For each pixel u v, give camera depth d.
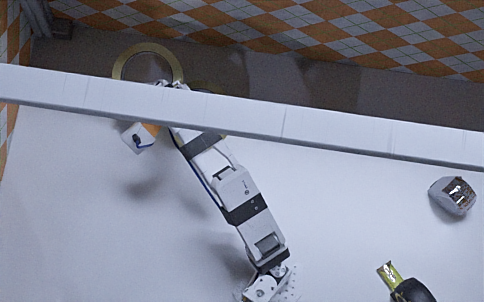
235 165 1.510
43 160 1.730
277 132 1.045
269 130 1.045
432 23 1.579
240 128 1.046
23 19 1.706
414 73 1.771
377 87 1.765
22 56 1.733
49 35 1.779
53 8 1.745
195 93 1.057
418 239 1.690
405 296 1.593
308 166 1.725
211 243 1.689
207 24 1.709
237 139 1.739
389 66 1.758
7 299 1.664
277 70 1.774
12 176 1.722
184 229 1.696
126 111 1.052
